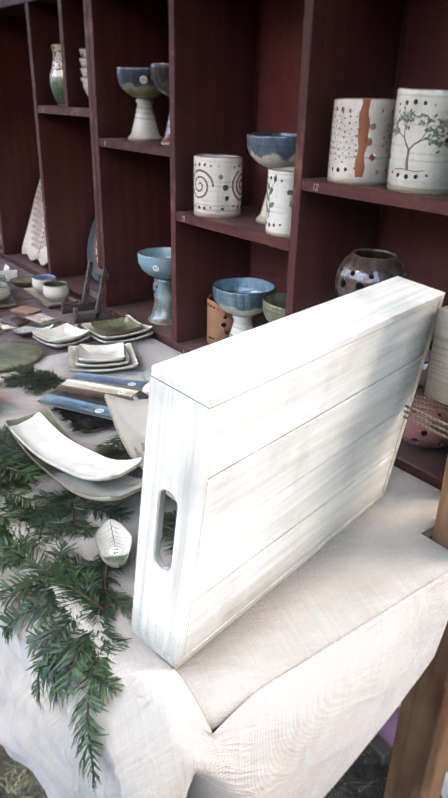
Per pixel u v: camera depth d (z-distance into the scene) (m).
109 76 1.538
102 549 0.820
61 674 0.675
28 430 1.031
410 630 0.781
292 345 0.621
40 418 1.053
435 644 0.875
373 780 1.447
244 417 0.568
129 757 0.597
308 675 0.683
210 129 1.371
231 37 1.327
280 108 1.373
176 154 1.343
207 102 1.345
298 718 0.663
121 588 0.782
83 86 1.618
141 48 1.561
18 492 0.961
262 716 0.643
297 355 0.603
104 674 0.659
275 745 0.645
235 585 0.698
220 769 0.608
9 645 0.836
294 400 0.627
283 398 0.608
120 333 1.529
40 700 0.759
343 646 0.716
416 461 1.041
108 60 1.524
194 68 1.301
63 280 1.986
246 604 0.743
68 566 0.790
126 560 0.801
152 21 1.555
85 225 2.003
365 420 0.789
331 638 0.717
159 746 0.590
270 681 0.664
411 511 0.943
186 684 0.657
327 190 1.038
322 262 1.173
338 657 0.709
